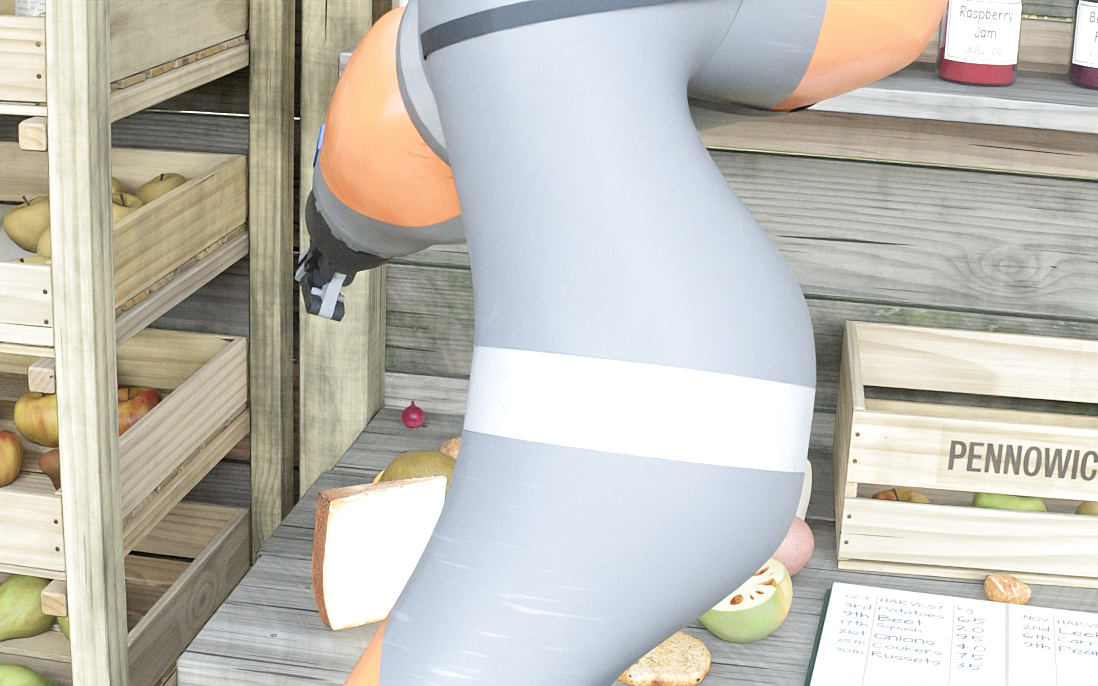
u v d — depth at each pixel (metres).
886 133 1.747
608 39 0.642
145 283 1.518
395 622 0.679
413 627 0.668
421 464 1.529
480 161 0.664
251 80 1.715
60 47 1.257
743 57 0.683
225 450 1.752
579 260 0.645
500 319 0.670
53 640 1.696
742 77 0.697
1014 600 1.448
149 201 1.682
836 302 1.805
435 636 0.658
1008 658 1.339
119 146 1.893
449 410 1.911
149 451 1.561
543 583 0.644
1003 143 1.729
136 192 1.783
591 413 0.642
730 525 0.650
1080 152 1.718
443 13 0.663
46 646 1.683
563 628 0.645
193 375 1.681
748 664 1.345
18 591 1.678
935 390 1.739
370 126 1.007
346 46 1.740
